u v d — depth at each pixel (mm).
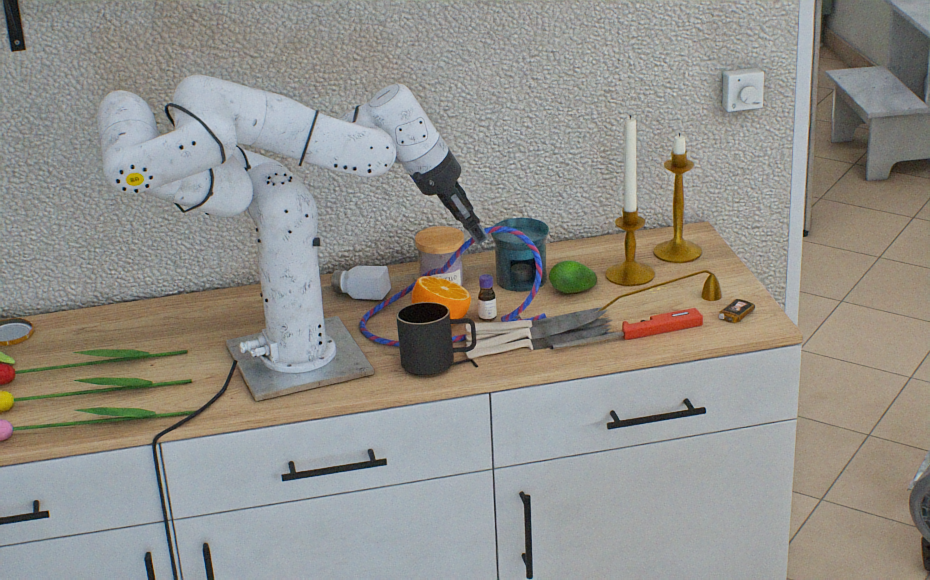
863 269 4712
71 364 2693
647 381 2680
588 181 3025
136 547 2607
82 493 2540
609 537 2811
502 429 2660
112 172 2300
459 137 2927
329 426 2584
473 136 2932
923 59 5449
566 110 2950
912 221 4979
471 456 2670
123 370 2697
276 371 2646
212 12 2723
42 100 2725
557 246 3036
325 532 2675
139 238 2878
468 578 2783
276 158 2867
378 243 2987
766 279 3210
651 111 2988
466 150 2942
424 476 2668
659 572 2871
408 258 3014
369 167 2434
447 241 2853
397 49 2826
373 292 2861
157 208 2860
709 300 2822
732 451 2786
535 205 3023
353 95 2846
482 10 2828
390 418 2603
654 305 2817
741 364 2707
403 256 3010
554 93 2929
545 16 2859
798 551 3551
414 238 2998
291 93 2819
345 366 2651
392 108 2473
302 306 2604
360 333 2774
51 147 2766
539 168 2990
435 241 2855
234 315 2851
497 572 2804
